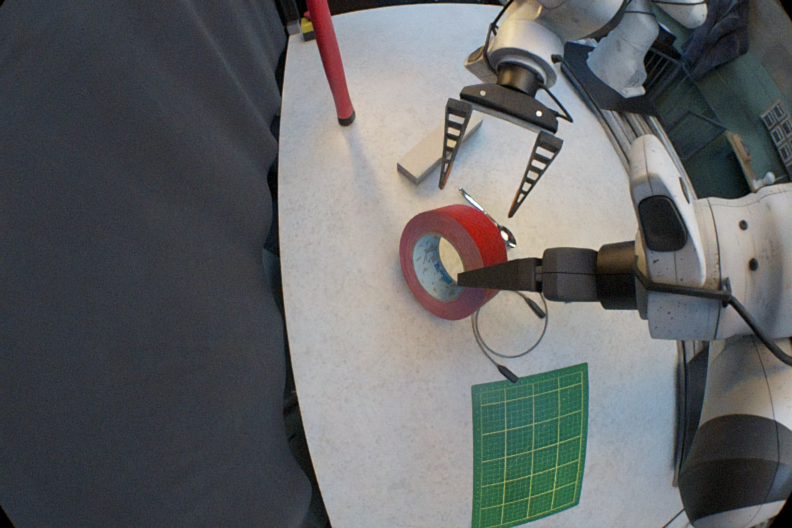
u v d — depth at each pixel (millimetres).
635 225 418
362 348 389
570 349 369
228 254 319
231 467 205
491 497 309
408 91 519
